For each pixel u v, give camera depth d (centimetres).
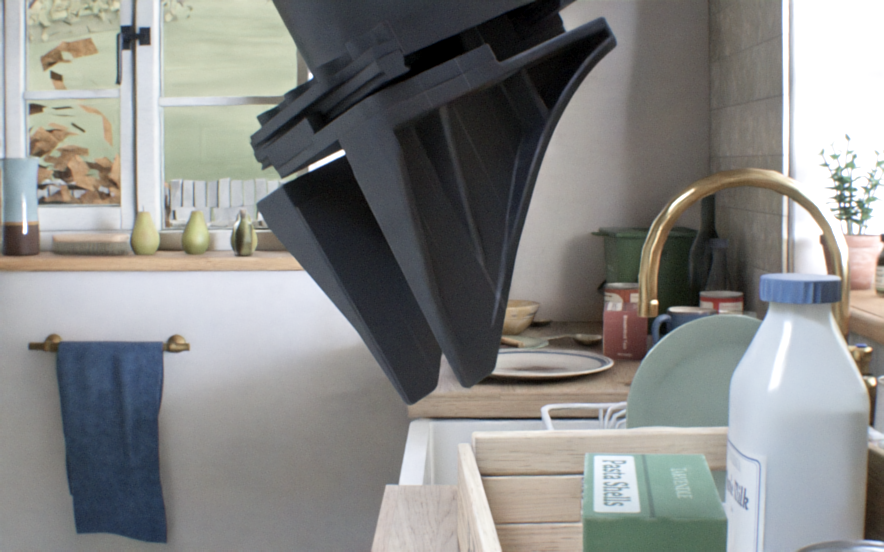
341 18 37.8
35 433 280.4
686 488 51.8
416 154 37.0
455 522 119.2
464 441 189.5
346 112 35.2
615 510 48.7
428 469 179.4
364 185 36.0
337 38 38.0
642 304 159.1
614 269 255.0
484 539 61.2
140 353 271.7
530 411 190.0
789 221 209.3
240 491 280.7
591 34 39.6
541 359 214.4
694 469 55.1
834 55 206.2
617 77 271.8
